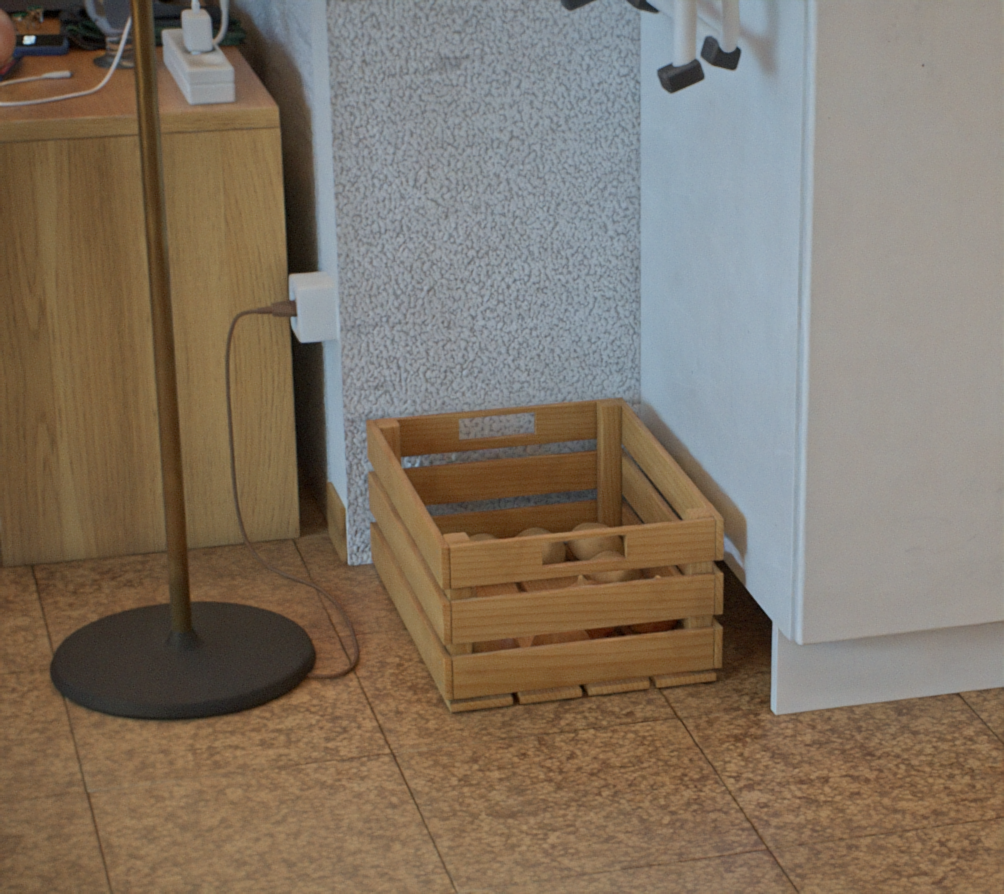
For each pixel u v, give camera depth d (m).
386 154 3.265
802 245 2.839
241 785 2.905
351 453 3.380
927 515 2.964
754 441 3.040
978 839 2.817
